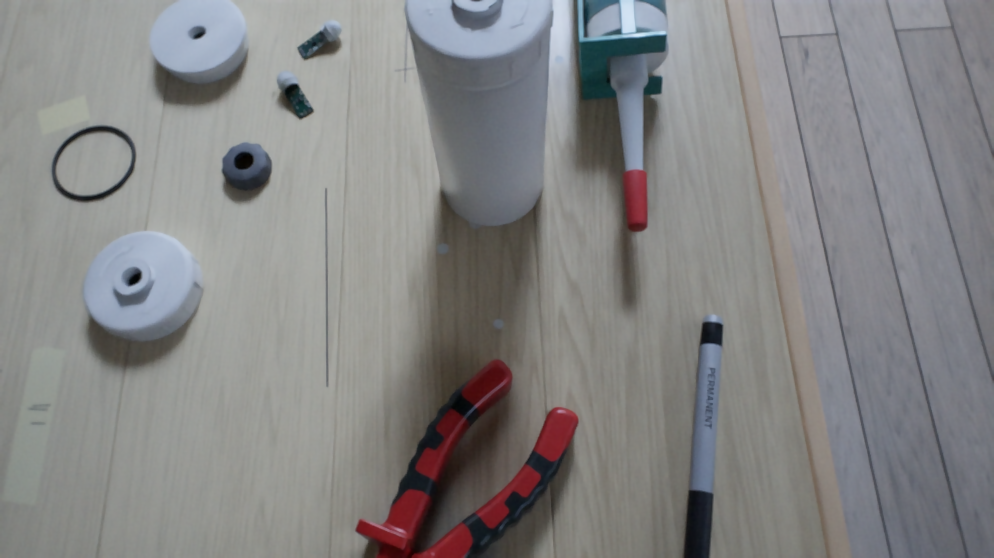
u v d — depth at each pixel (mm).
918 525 1206
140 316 406
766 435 386
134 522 383
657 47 417
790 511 372
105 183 456
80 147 467
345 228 439
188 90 479
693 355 403
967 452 1243
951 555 1188
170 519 383
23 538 383
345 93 473
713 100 460
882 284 1354
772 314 409
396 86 473
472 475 385
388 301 421
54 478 393
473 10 298
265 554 375
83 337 421
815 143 1464
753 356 401
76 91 482
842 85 1508
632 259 424
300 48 484
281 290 426
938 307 1334
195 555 376
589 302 416
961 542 1194
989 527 1201
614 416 393
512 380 402
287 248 436
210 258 435
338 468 389
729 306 412
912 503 1218
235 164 458
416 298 421
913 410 1271
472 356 408
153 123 471
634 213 395
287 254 434
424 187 446
